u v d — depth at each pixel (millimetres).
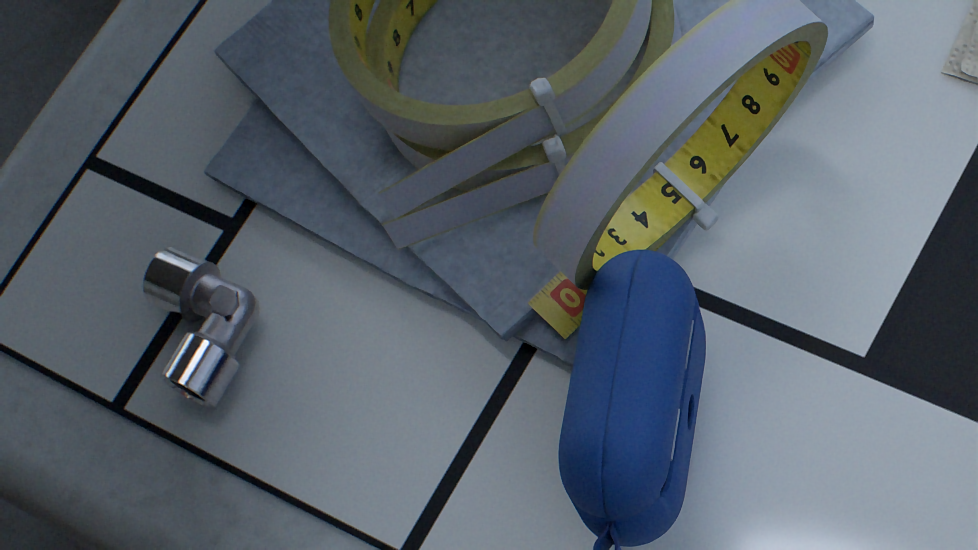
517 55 467
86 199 475
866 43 473
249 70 473
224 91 486
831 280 445
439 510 429
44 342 458
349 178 455
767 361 437
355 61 437
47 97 1415
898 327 438
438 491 431
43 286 465
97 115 488
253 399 445
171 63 492
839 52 464
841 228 451
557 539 423
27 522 1257
